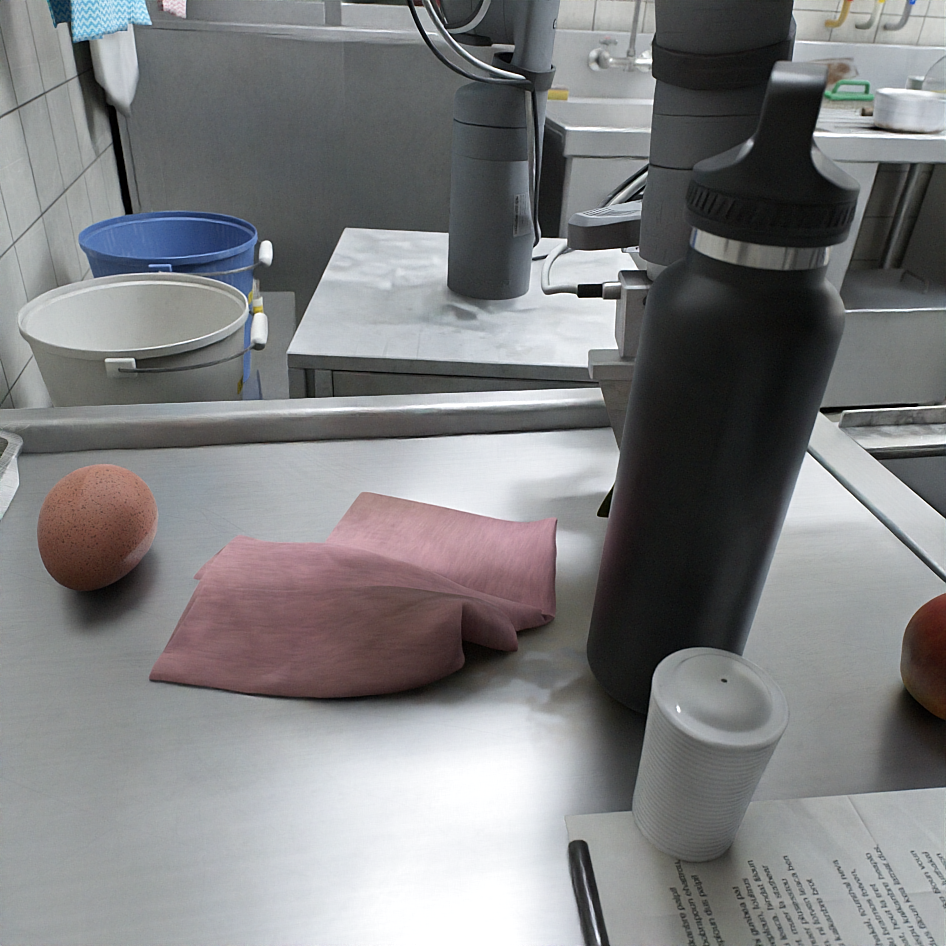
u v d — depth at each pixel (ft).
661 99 1.421
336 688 1.252
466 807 1.109
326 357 2.383
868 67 8.144
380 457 1.888
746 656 1.387
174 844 1.041
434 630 1.254
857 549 1.671
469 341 2.510
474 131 2.569
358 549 1.505
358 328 2.554
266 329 3.284
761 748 0.929
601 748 1.206
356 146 5.972
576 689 1.303
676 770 0.981
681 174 1.428
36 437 1.814
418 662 1.250
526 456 1.926
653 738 1.008
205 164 5.799
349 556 1.489
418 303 2.772
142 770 1.133
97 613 1.397
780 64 0.856
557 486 1.820
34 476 1.748
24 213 3.785
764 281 0.911
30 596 1.425
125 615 1.396
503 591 1.478
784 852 1.074
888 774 1.192
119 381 2.899
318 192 6.040
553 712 1.260
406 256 3.217
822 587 1.559
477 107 2.528
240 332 3.195
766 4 1.261
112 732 1.186
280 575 1.471
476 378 2.428
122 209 5.837
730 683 0.974
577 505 1.758
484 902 0.997
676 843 1.044
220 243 4.418
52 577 1.471
